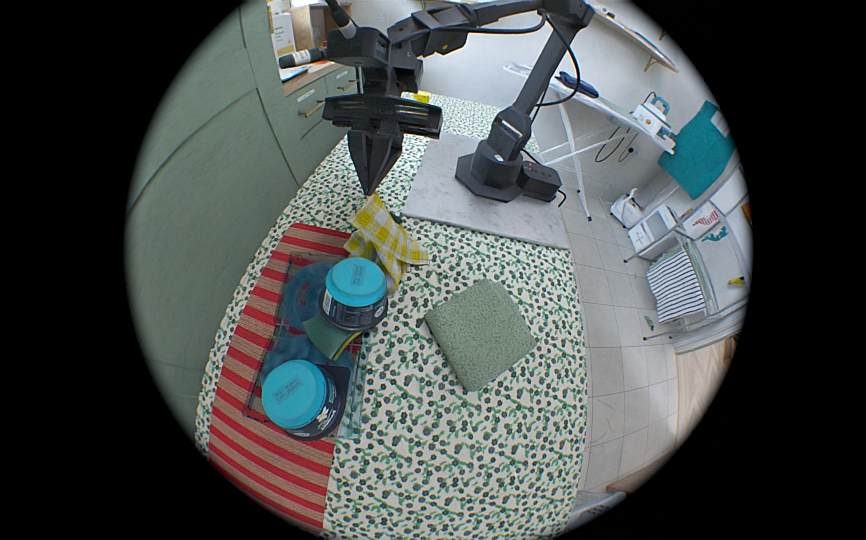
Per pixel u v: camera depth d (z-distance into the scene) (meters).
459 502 0.178
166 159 0.154
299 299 0.312
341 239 0.386
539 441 0.237
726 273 0.671
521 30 0.162
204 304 0.284
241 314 0.277
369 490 0.177
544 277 0.403
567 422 0.253
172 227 0.199
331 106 0.206
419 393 0.268
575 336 0.340
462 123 0.733
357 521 0.139
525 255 0.427
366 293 0.236
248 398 0.210
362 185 0.233
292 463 0.173
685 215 0.864
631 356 0.981
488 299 0.337
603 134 1.331
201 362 0.256
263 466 0.154
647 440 0.644
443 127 0.693
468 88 1.291
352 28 0.101
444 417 0.253
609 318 1.119
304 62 0.553
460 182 0.509
